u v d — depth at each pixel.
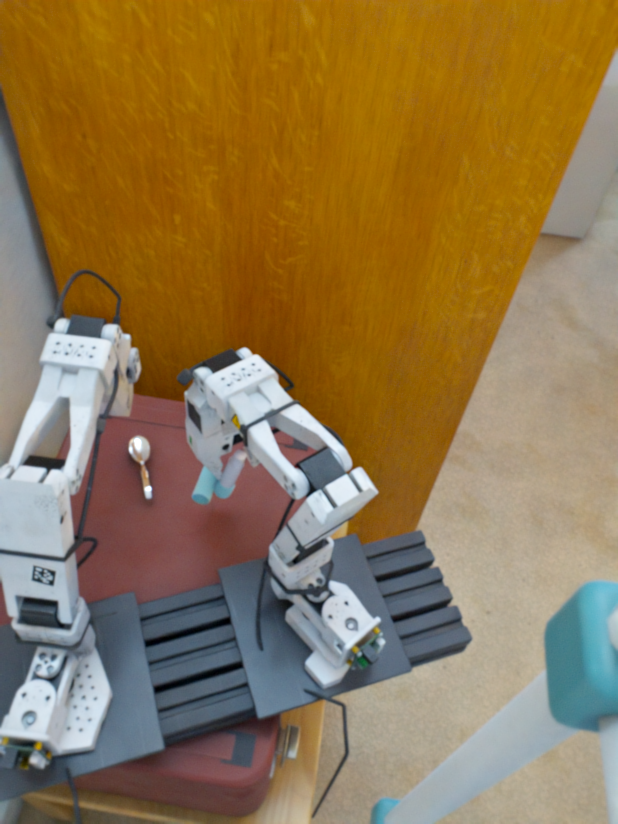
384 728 1.295
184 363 1.055
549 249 2.195
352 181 0.767
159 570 0.781
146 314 0.983
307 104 0.706
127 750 0.625
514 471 1.668
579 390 1.840
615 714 0.173
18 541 0.519
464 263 0.831
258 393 0.574
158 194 0.819
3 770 0.609
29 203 0.892
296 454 0.889
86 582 0.767
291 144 0.743
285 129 0.731
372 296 0.894
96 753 0.622
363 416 1.091
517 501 1.617
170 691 0.664
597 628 0.173
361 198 0.782
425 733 1.294
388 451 1.154
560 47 0.628
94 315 1.001
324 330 0.955
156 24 0.665
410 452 1.147
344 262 0.857
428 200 0.772
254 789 0.683
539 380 1.853
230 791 0.670
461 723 1.309
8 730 0.555
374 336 0.950
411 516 1.306
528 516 1.594
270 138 0.741
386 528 1.356
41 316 0.982
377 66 0.665
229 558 0.795
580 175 2.069
